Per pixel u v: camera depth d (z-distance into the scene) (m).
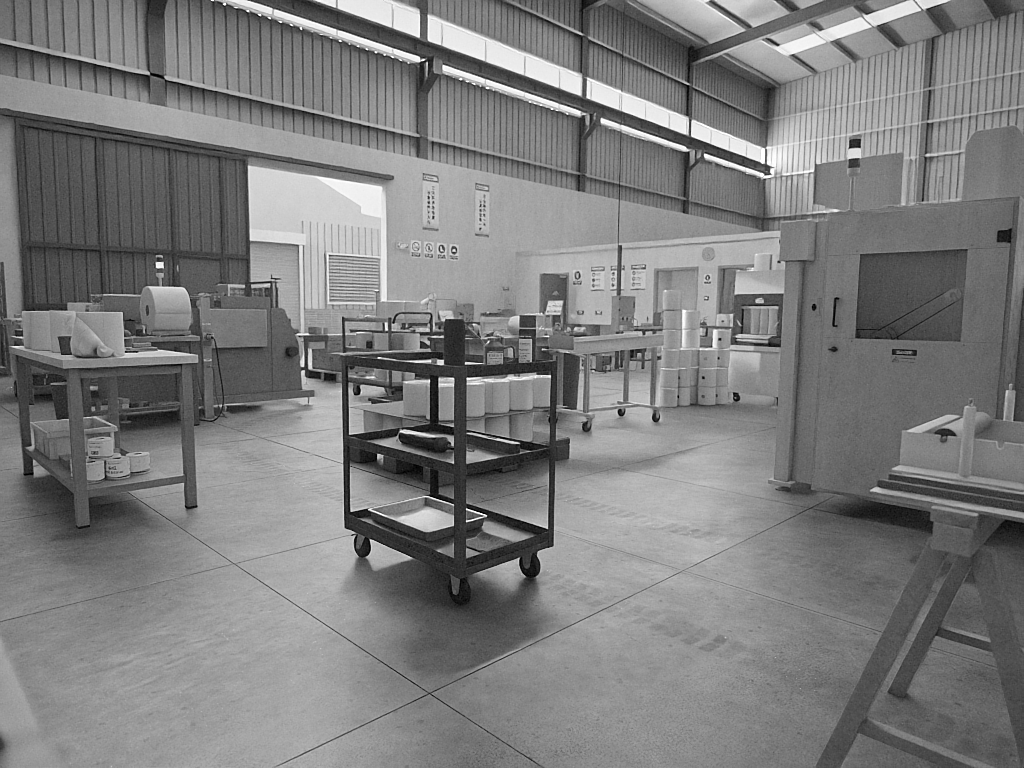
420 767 1.517
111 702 1.747
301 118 14.110
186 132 12.390
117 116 11.576
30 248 10.808
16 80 10.532
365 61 15.042
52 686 1.815
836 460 3.494
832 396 3.487
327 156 14.419
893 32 23.318
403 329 11.380
